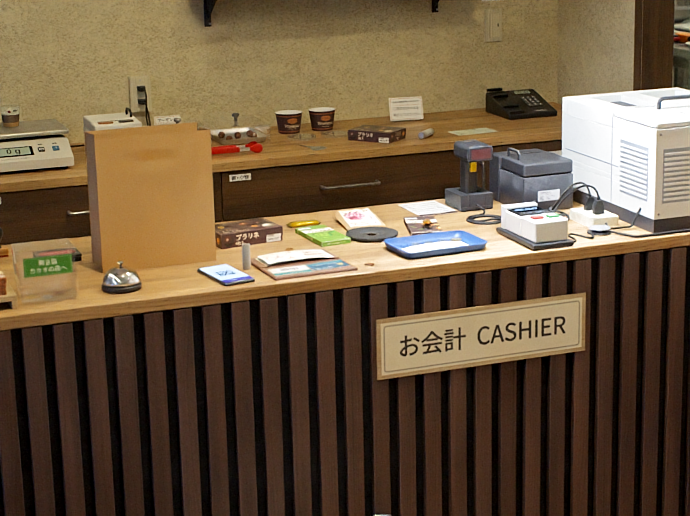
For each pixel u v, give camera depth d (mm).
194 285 3440
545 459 3804
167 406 3420
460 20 5792
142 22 5389
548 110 5683
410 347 3586
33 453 3338
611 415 3821
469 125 5550
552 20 5921
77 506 3400
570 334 3724
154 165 3539
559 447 3790
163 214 3572
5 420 3301
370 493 3659
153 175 3544
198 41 5471
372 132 5277
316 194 5156
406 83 5775
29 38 5270
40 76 5311
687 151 3766
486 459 3727
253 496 3539
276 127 5603
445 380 3660
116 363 3361
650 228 3797
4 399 3290
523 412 3746
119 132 3607
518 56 5906
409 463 3658
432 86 5813
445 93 5837
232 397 3484
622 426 3839
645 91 4199
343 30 5645
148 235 3571
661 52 5420
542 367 3742
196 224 3605
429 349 3604
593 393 3808
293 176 5114
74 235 4909
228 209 5063
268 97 5605
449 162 5295
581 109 4054
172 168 3555
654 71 5427
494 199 4162
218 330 3420
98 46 5356
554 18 5922
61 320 3293
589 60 5739
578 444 3807
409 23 5726
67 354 3315
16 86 5291
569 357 3762
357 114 5736
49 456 3352
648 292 3778
